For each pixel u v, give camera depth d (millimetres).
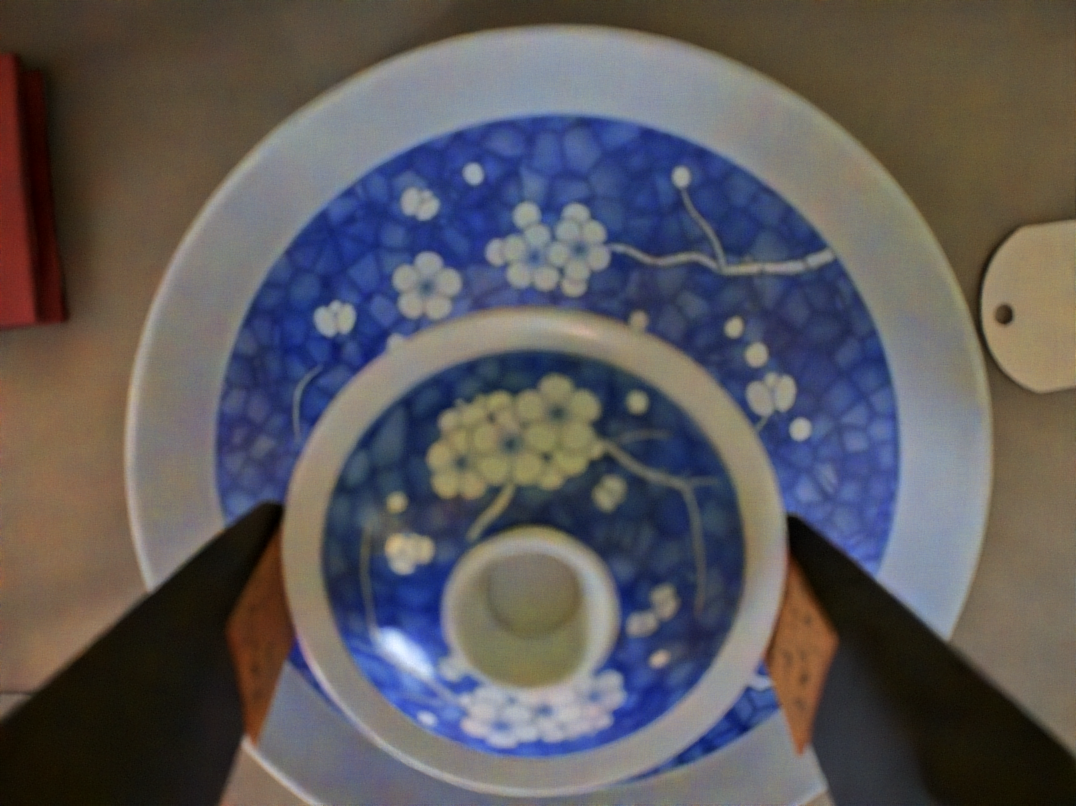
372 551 95
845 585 93
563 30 115
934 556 129
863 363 133
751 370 133
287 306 133
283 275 132
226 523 137
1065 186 134
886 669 80
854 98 133
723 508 98
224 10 132
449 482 92
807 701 91
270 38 133
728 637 102
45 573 144
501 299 132
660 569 93
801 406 134
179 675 76
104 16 132
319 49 133
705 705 102
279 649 100
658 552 93
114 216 136
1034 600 143
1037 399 138
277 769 129
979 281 136
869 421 134
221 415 135
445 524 92
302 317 133
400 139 128
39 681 147
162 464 128
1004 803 62
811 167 123
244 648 86
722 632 100
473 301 133
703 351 133
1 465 142
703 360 133
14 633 146
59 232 137
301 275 132
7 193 123
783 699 99
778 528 99
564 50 118
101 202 136
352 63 133
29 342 139
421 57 116
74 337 139
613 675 95
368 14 132
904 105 133
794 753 134
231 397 135
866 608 89
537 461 92
